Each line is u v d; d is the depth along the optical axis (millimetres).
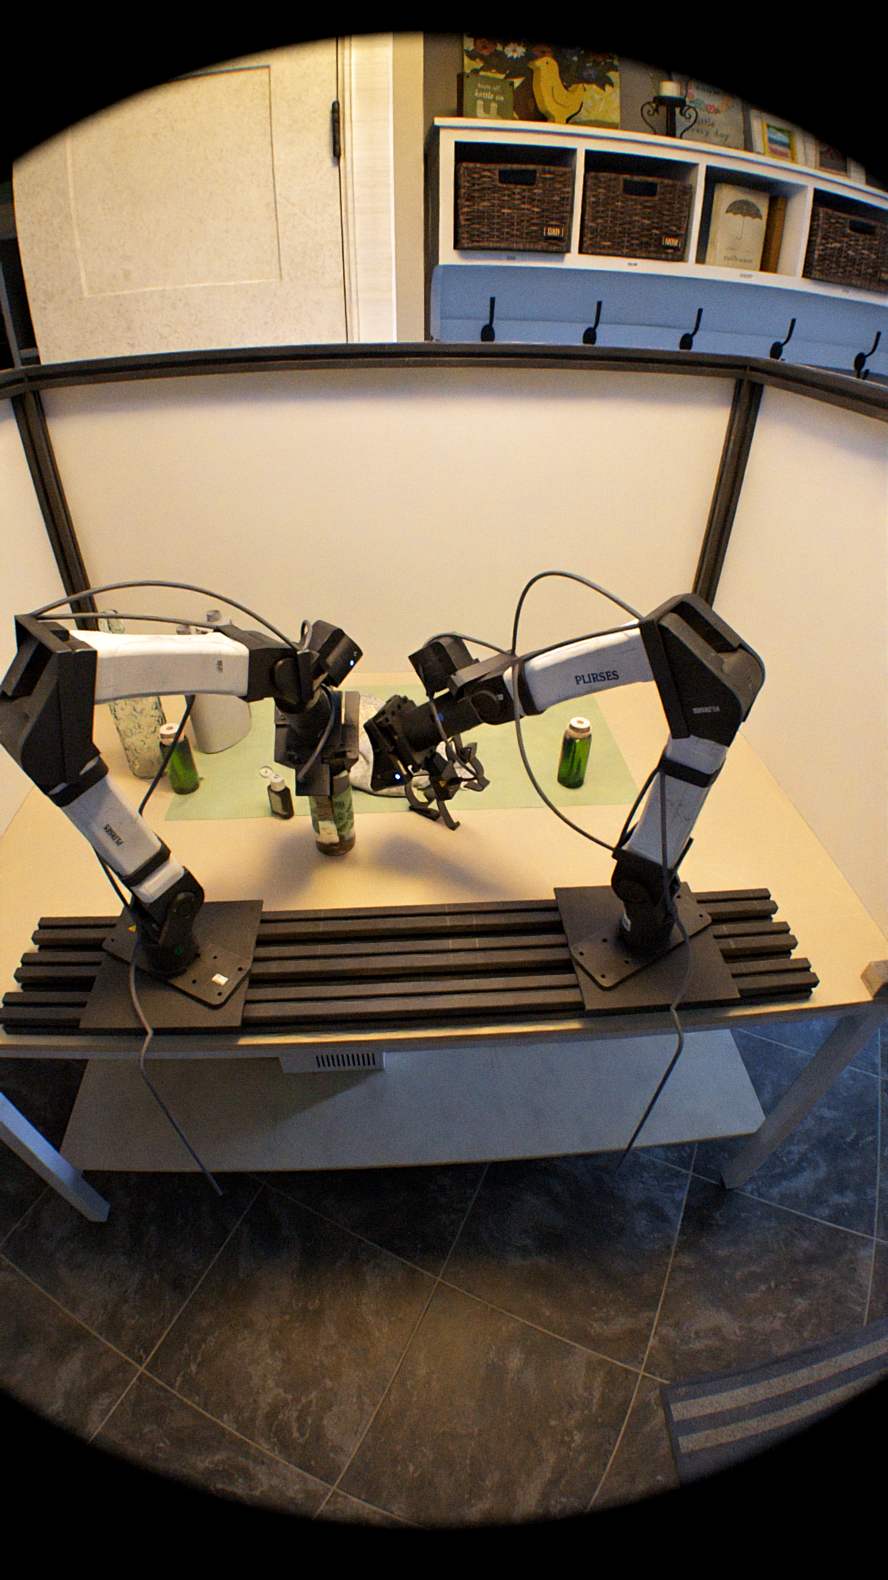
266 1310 1127
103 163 960
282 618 1409
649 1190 1306
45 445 1128
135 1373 1020
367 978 833
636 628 581
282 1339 1089
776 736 1180
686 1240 1223
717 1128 1191
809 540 1041
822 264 1396
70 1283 1137
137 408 1130
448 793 883
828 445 964
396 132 982
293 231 1071
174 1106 1225
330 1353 1073
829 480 972
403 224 1079
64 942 852
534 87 1250
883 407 792
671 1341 1078
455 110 1423
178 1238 1223
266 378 1118
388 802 1134
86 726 551
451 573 1369
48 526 1211
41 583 1201
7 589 1085
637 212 1336
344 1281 1174
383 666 1496
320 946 843
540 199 1295
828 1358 1015
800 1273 1155
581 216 1372
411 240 1097
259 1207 1280
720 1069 1288
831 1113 1419
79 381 1058
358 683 1465
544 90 1248
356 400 1152
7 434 1062
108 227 1034
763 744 1226
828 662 1014
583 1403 1004
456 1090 1262
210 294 1122
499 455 1227
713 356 1093
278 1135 1187
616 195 1315
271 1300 1142
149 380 1102
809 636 1062
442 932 891
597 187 1303
